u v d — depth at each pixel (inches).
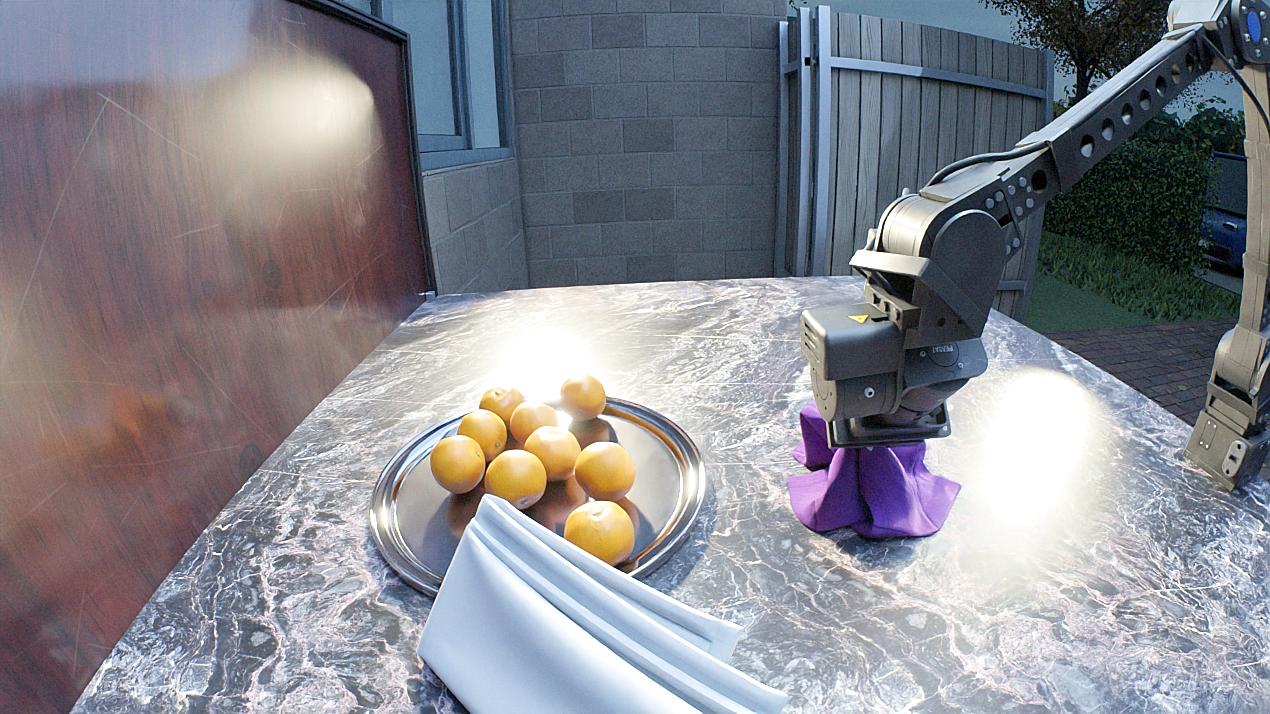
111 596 10.41
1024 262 104.88
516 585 10.90
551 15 97.39
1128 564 12.28
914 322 11.40
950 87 89.77
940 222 10.41
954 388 11.83
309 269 26.42
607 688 8.45
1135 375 83.37
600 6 97.19
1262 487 12.76
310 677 11.05
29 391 8.57
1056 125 10.70
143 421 13.65
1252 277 11.87
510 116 102.71
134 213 13.30
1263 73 8.29
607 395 27.38
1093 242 228.55
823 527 16.74
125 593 11.09
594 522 15.22
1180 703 6.94
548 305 42.75
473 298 45.78
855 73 88.91
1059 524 15.05
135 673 9.24
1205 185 152.75
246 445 19.88
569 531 15.41
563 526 17.80
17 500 7.52
